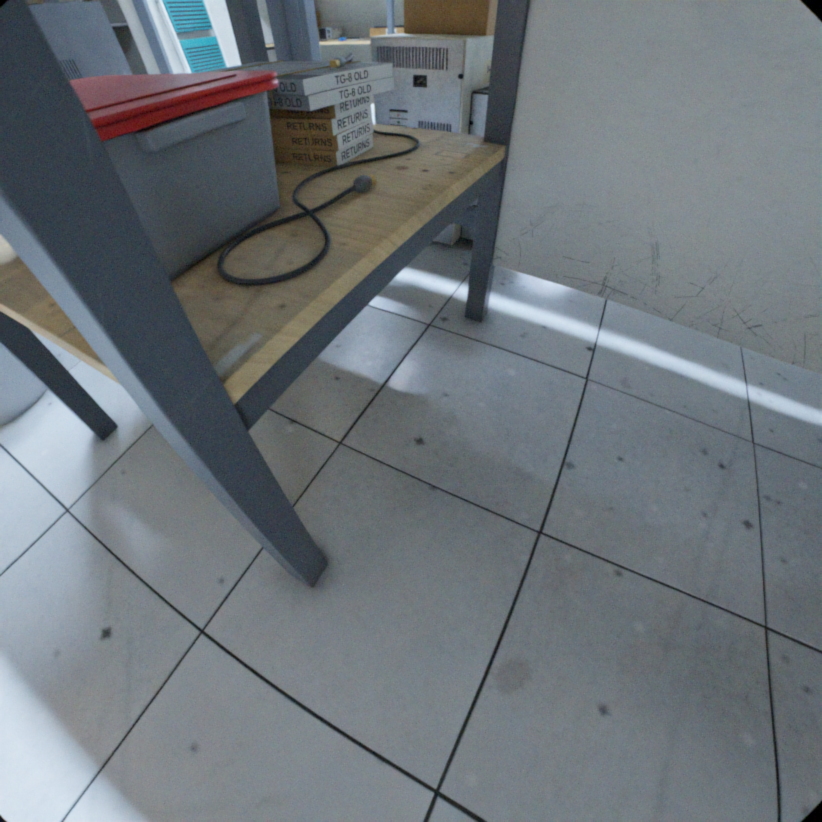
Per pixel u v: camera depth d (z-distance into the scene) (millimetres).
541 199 514
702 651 366
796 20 283
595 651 376
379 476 522
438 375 638
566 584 424
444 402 601
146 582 427
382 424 576
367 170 404
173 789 302
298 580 434
